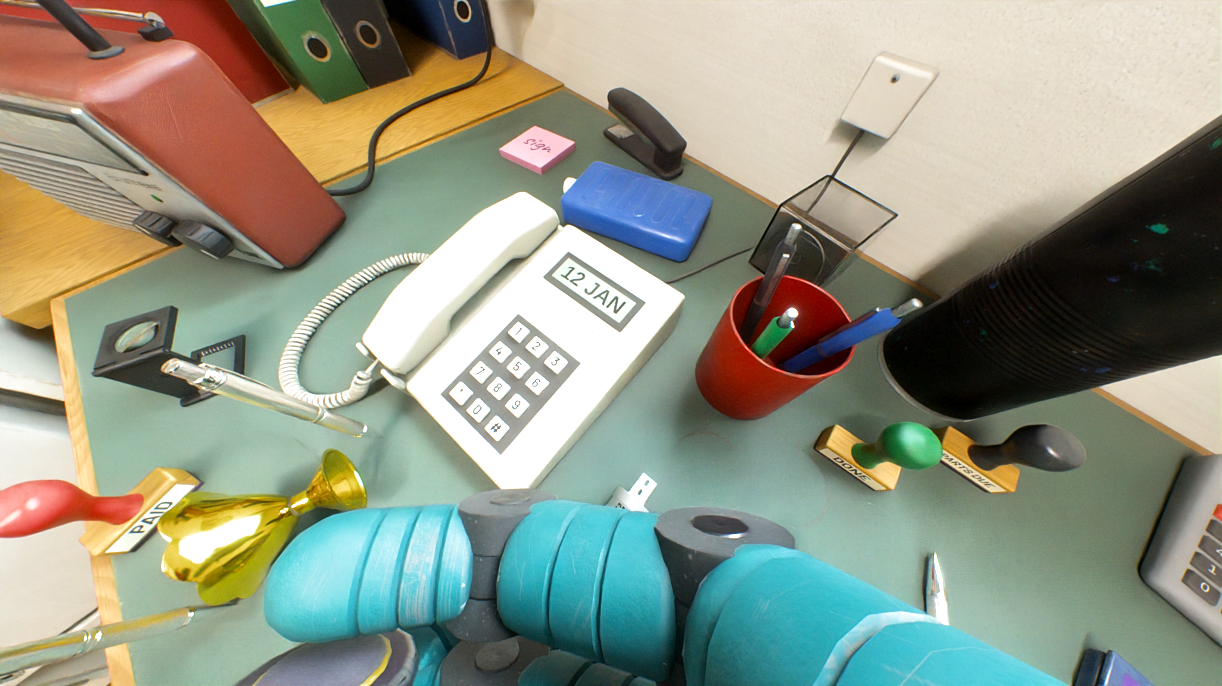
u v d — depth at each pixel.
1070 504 0.240
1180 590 0.205
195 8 0.401
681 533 0.060
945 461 0.247
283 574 0.060
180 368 0.130
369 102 0.500
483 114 0.489
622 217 0.333
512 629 0.065
